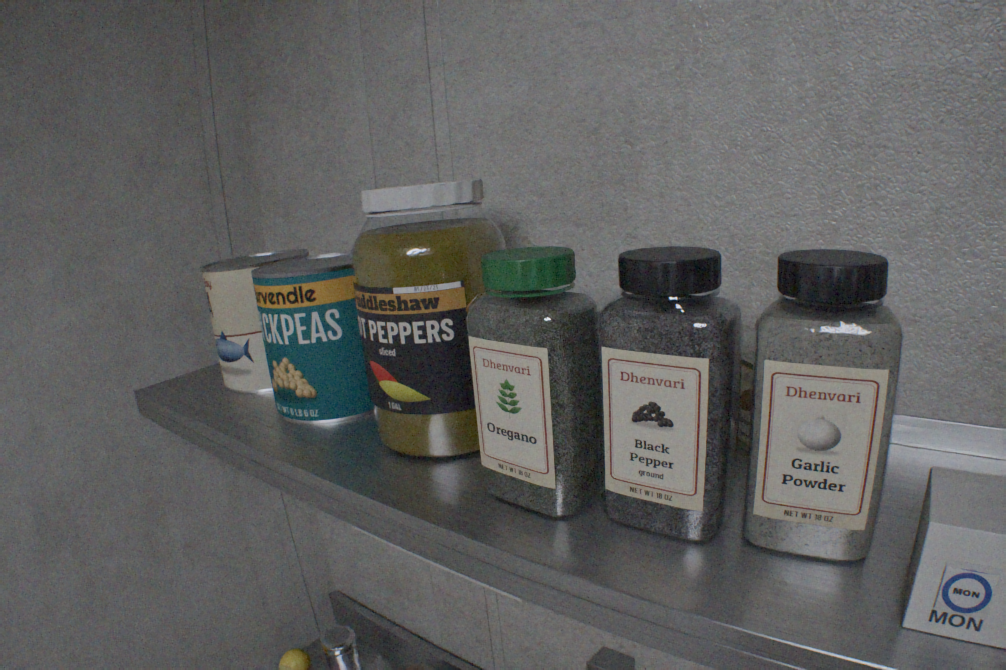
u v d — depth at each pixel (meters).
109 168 0.800
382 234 0.530
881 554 0.358
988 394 0.443
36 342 0.740
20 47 0.661
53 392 0.766
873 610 0.310
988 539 0.252
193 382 0.871
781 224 0.524
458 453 0.569
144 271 0.867
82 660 0.800
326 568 1.221
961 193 0.420
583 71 0.599
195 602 0.974
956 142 0.412
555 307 0.422
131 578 0.875
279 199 0.981
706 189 0.558
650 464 0.406
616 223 0.627
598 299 0.665
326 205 0.907
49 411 0.762
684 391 0.377
